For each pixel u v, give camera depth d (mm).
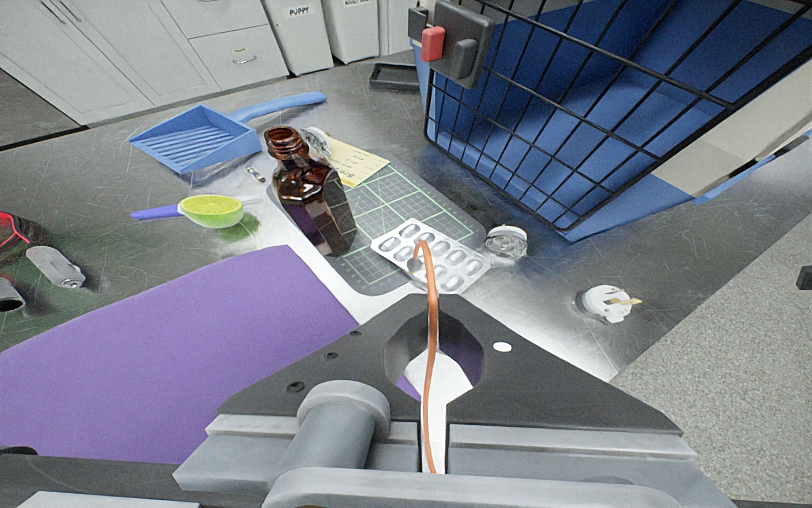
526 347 77
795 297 1263
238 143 334
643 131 407
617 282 288
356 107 419
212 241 294
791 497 900
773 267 1339
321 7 1619
